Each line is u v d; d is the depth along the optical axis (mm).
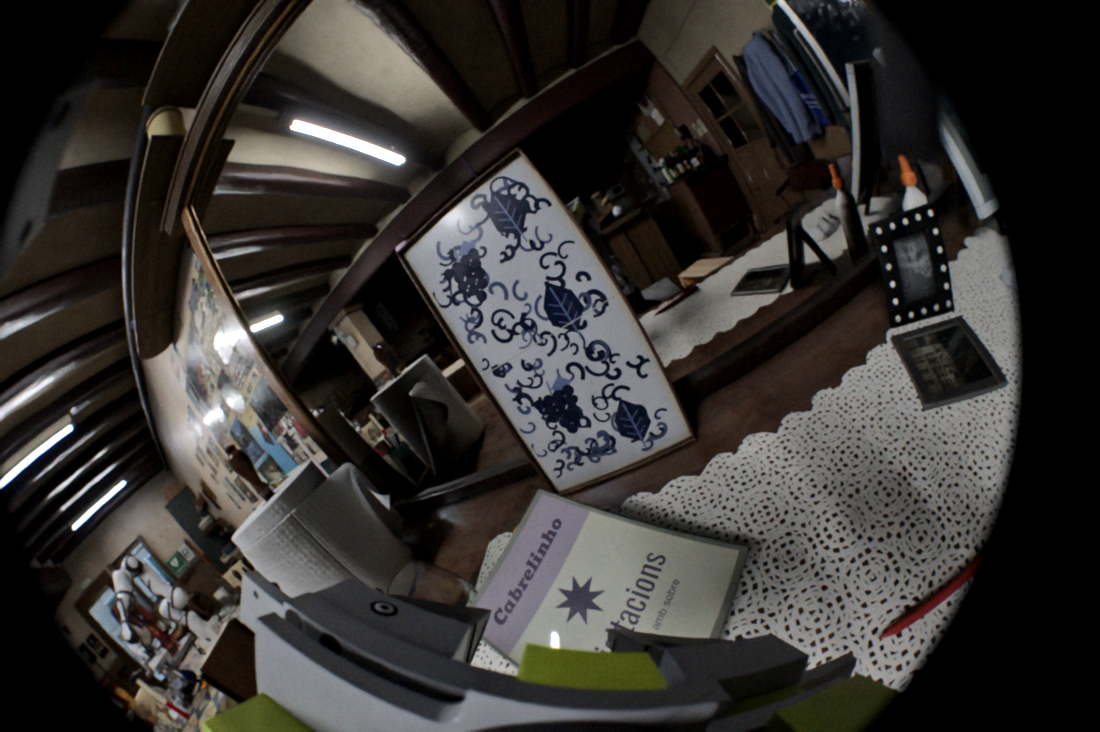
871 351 166
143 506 2267
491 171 298
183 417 1184
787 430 211
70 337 519
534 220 305
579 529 225
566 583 194
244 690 362
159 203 374
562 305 322
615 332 310
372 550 351
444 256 350
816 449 170
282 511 285
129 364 1189
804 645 64
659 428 321
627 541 194
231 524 2163
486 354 367
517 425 380
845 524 103
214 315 643
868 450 120
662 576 158
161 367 1037
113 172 352
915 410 89
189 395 976
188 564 2458
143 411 1740
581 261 302
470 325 363
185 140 297
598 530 215
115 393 1213
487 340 361
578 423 352
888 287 140
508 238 320
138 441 1810
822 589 85
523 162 289
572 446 363
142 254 424
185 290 654
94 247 492
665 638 69
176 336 801
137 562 514
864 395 151
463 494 522
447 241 343
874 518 83
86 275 478
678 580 149
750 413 268
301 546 282
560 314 325
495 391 377
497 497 474
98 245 514
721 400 321
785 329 279
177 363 899
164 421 1550
